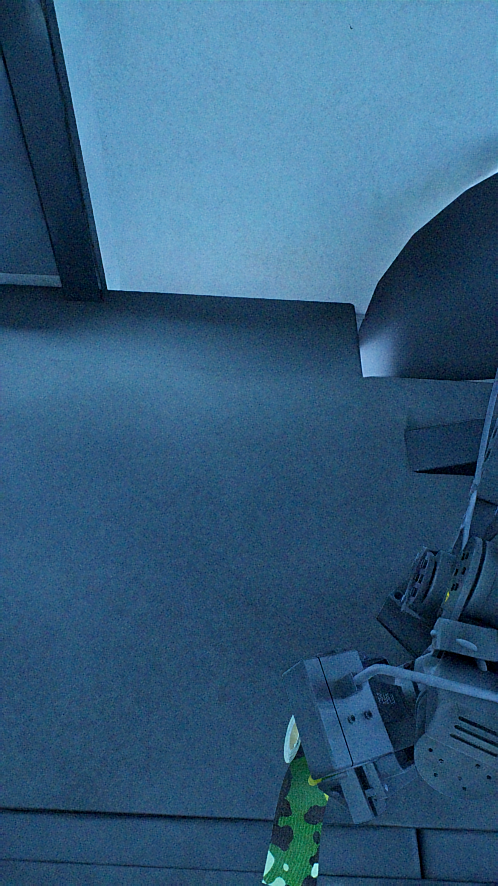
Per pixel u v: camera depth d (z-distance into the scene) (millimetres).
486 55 899
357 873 554
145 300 1085
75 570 729
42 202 925
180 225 1129
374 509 805
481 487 572
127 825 571
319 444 874
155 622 692
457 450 843
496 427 616
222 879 541
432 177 1058
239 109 976
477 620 416
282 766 601
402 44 894
